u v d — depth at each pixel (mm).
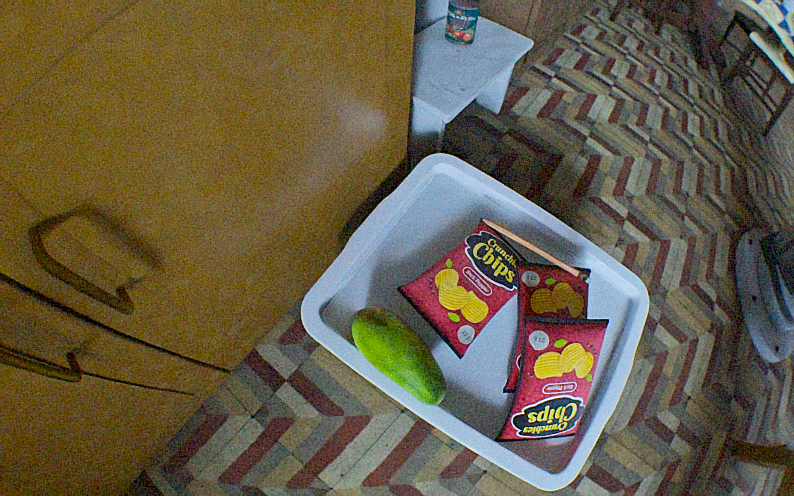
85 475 295
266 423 575
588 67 1041
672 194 789
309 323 428
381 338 375
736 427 473
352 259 464
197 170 255
